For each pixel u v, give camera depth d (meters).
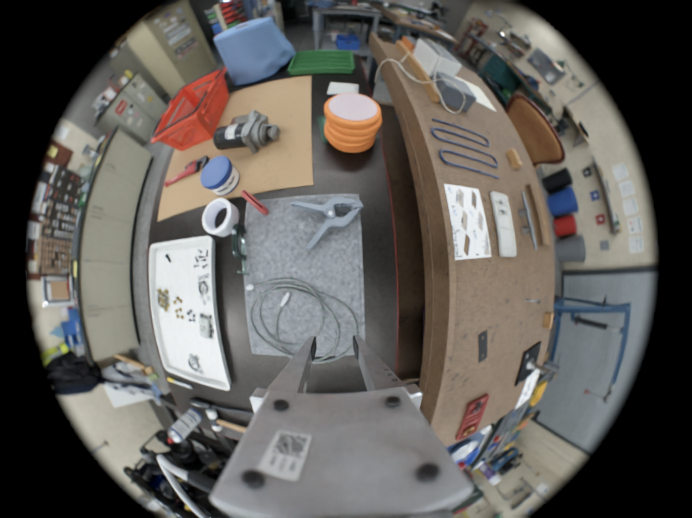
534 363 0.318
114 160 0.564
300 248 0.433
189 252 0.414
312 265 0.432
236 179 0.417
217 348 0.378
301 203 0.403
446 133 0.379
